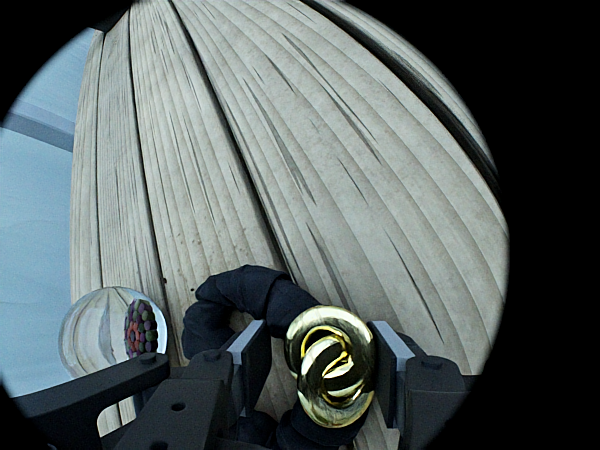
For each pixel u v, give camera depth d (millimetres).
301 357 81
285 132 140
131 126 270
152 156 227
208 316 125
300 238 125
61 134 541
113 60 380
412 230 95
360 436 93
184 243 180
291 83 142
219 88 183
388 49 108
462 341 78
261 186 145
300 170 130
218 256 157
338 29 126
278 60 151
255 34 169
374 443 89
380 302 99
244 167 171
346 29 135
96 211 297
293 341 84
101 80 397
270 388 122
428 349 85
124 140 275
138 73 291
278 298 98
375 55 126
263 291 105
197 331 123
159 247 198
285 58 148
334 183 118
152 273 199
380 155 106
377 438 89
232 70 177
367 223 106
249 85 163
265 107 152
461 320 79
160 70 252
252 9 176
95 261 272
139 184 234
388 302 97
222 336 127
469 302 79
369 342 73
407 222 96
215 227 163
